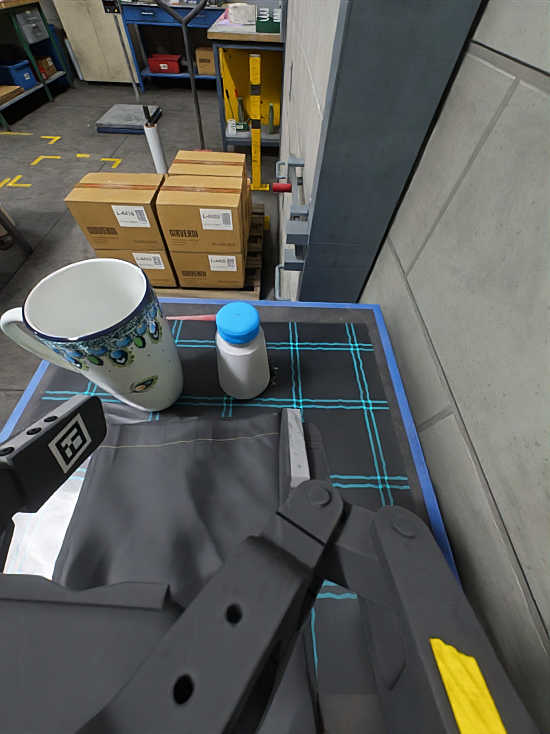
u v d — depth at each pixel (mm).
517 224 208
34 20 3476
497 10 232
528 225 199
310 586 63
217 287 1641
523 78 206
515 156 211
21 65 3355
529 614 191
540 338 188
